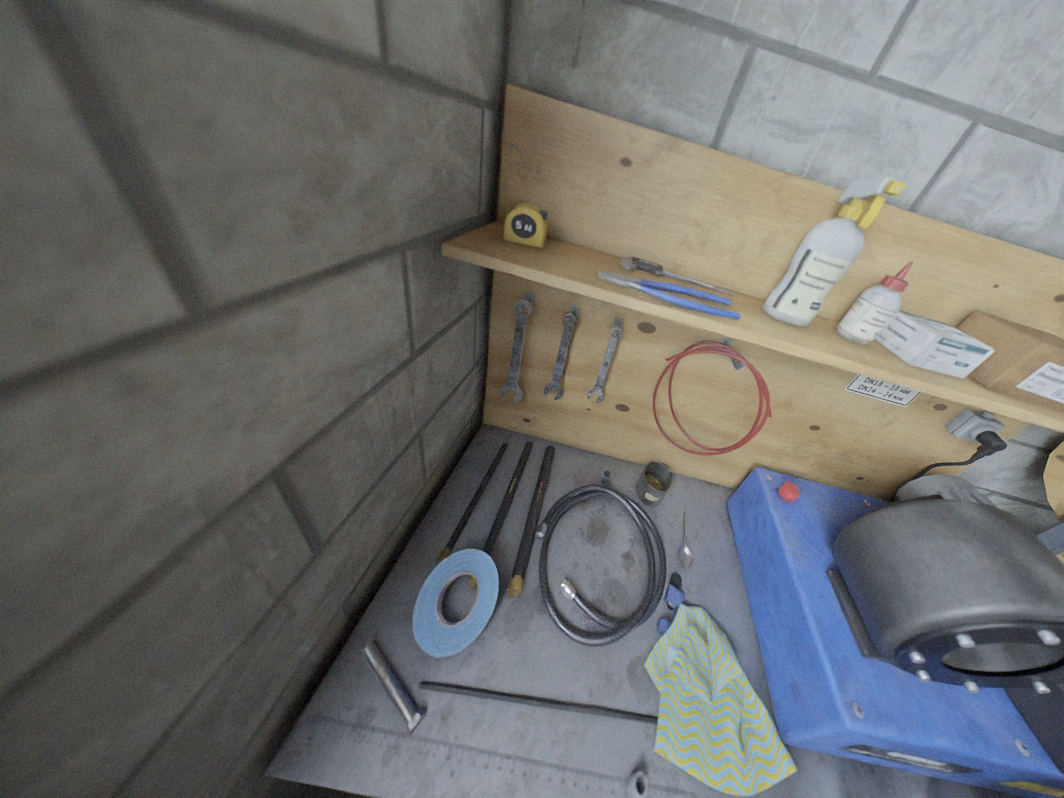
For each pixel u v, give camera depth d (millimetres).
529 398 829
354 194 302
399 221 372
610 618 603
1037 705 480
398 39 301
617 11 449
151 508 217
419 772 415
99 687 216
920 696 481
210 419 236
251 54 201
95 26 145
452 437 744
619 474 875
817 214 534
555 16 459
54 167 145
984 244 532
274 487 307
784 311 521
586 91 501
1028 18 413
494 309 697
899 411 730
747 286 612
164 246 189
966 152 492
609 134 504
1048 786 483
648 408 804
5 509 158
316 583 411
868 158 509
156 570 233
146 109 166
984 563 407
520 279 653
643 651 575
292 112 232
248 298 242
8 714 178
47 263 150
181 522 237
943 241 536
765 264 586
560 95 507
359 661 479
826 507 743
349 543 458
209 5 180
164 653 251
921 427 748
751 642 630
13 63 129
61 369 165
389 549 590
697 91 487
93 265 163
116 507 199
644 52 469
